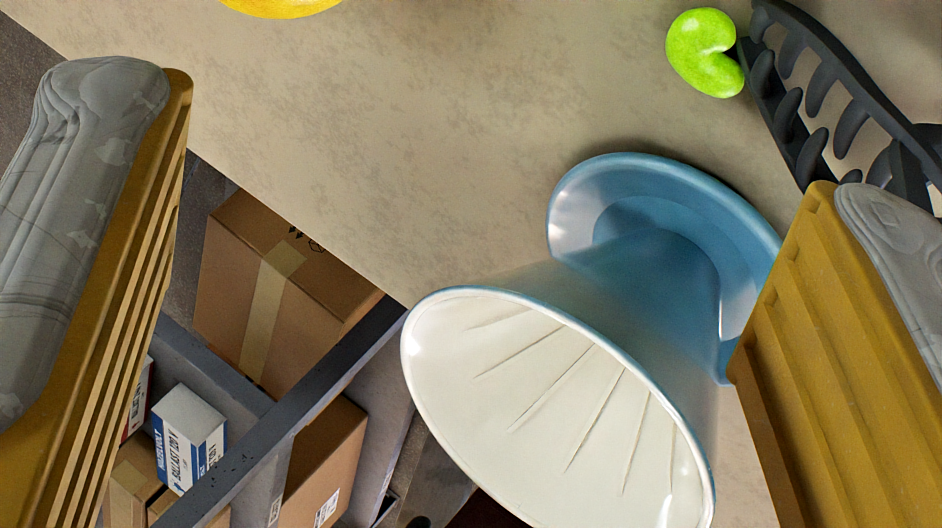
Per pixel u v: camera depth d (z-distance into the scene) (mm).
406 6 434
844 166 338
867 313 93
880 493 84
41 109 101
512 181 447
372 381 1964
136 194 92
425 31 435
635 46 371
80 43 618
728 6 337
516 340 405
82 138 96
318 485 2027
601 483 391
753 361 113
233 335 1940
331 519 2252
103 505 1796
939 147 284
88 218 87
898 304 91
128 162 95
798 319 104
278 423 1418
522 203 450
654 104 378
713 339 358
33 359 74
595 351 409
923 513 78
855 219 101
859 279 95
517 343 406
